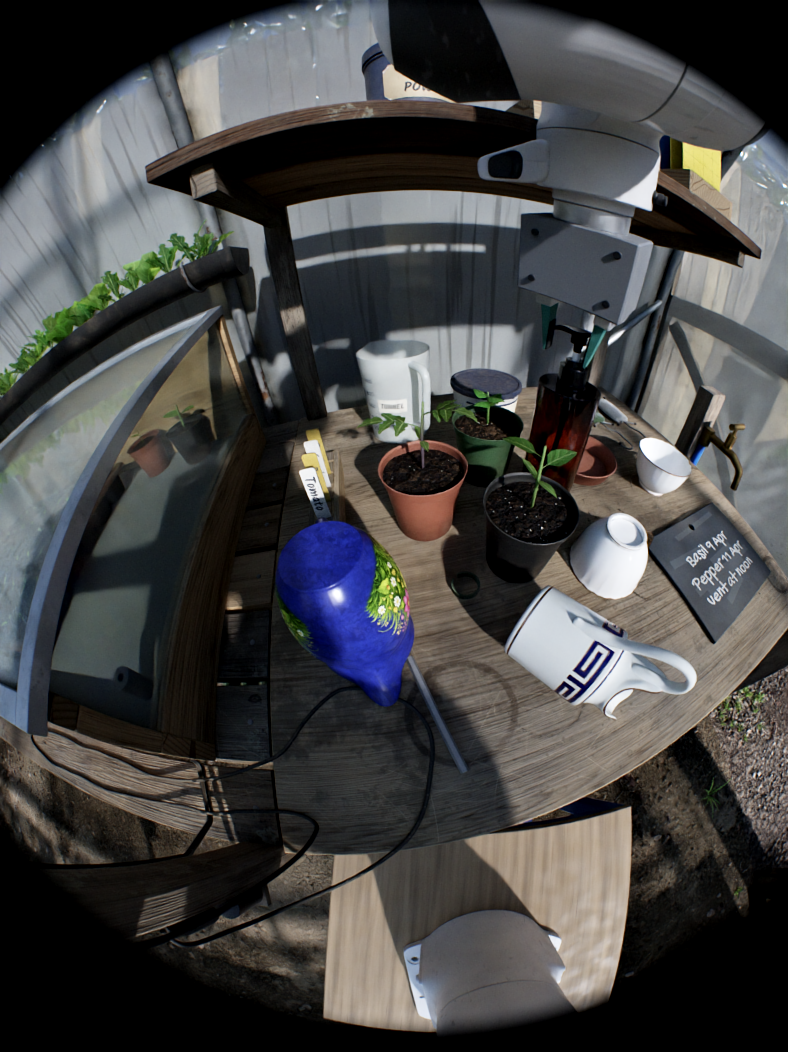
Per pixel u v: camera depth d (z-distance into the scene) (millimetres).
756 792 304
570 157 83
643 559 256
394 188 282
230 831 135
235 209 168
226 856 93
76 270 246
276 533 374
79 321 294
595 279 153
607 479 409
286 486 446
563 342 743
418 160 179
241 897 52
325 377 718
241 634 277
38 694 55
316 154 136
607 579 268
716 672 193
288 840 139
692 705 180
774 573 248
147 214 250
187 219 309
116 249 273
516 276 587
